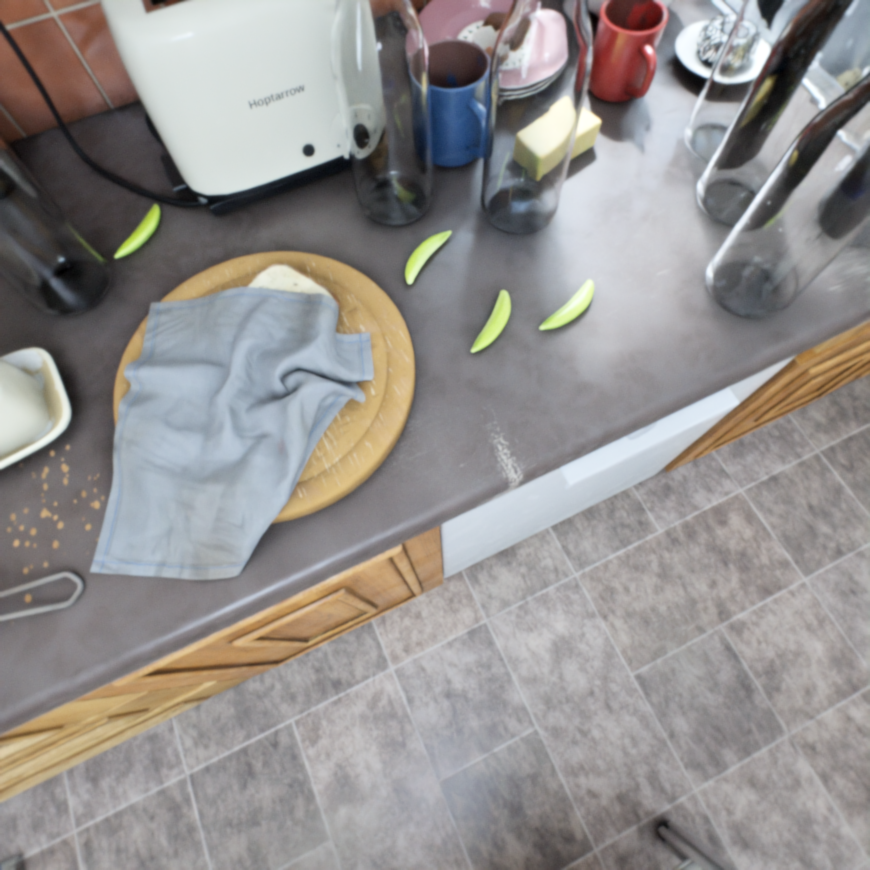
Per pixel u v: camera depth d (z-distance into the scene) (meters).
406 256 0.577
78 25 0.591
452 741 1.206
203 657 0.695
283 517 0.457
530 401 0.509
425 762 1.192
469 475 0.483
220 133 0.516
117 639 0.438
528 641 1.280
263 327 0.487
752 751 1.184
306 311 0.501
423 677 1.257
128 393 0.494
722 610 1.295
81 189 0.625
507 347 0.531
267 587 0.451
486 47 0.660
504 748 1.199
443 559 0.981
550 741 1.201
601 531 1.374
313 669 1.270
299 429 0.448
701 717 1.211
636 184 0.606
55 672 0.430
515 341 0.534
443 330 0.541
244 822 1.160
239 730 1.226
